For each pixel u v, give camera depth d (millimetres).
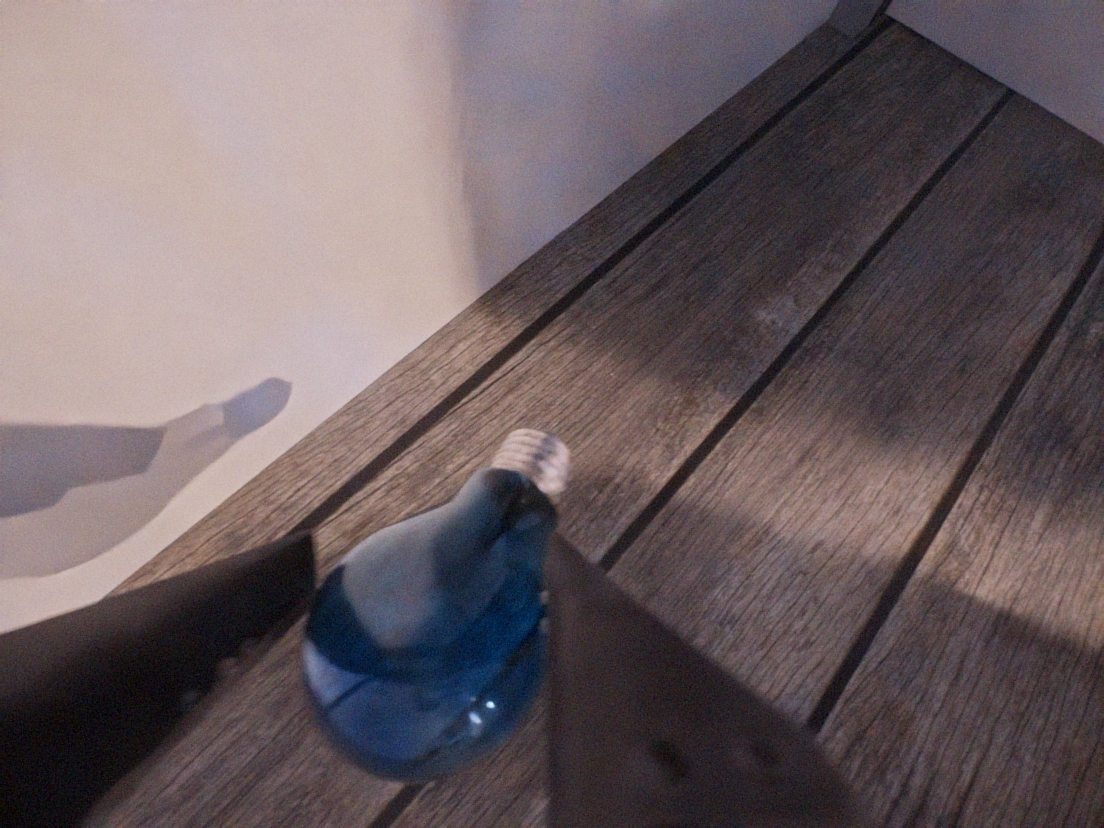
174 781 195
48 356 127
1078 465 283
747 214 330
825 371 291
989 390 296
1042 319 319
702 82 314
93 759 61
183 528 225
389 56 141
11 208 101
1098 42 357
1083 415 295
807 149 358
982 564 256
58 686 59
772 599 241
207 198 130
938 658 237
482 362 273
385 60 141
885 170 357
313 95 132
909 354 300
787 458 268
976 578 253
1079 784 223
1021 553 260
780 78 384
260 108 124
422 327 262
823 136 364
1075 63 371
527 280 296
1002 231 345
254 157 132
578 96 223
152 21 98
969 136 379
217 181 129
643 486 256
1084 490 277
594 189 303
